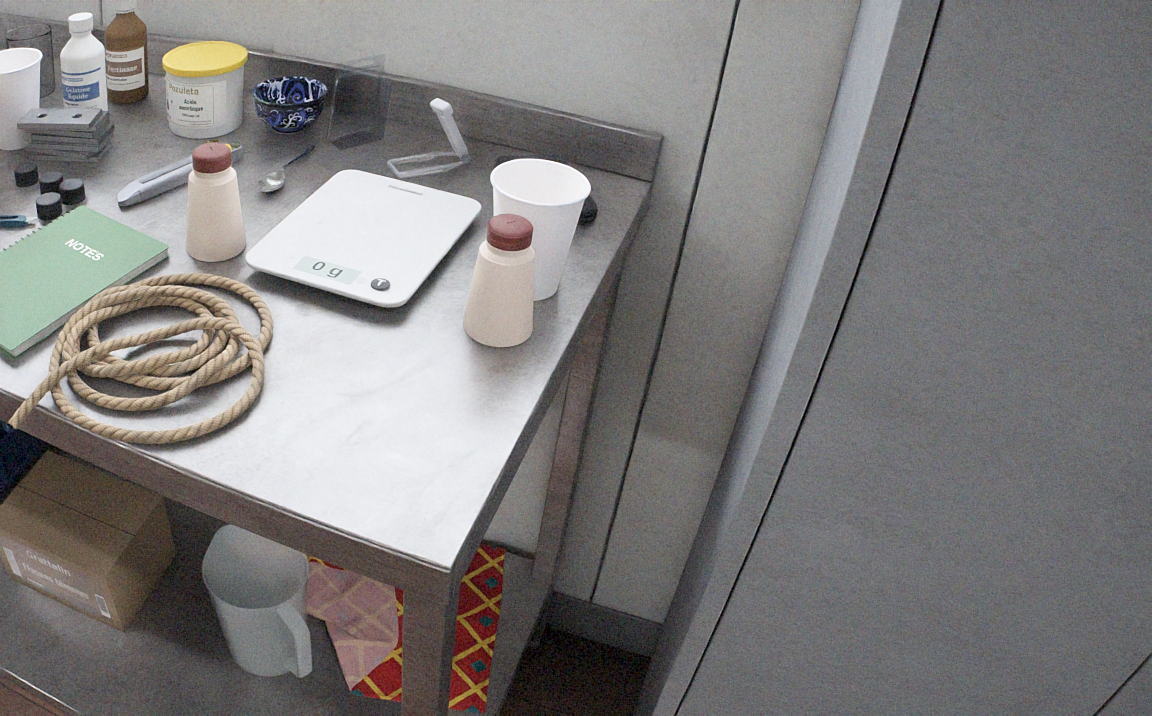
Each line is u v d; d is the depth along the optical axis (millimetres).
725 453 1322
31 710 1333
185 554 1438
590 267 964
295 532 667
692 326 1248
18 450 1477
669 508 1440
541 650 1635
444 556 643
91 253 851
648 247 1202
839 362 687
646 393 1394
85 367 721
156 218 937
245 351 786
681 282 1217
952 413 681
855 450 726
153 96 1184
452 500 686
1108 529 693
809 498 766
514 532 1570
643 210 1123
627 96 1097
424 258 904
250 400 727
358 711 1267
